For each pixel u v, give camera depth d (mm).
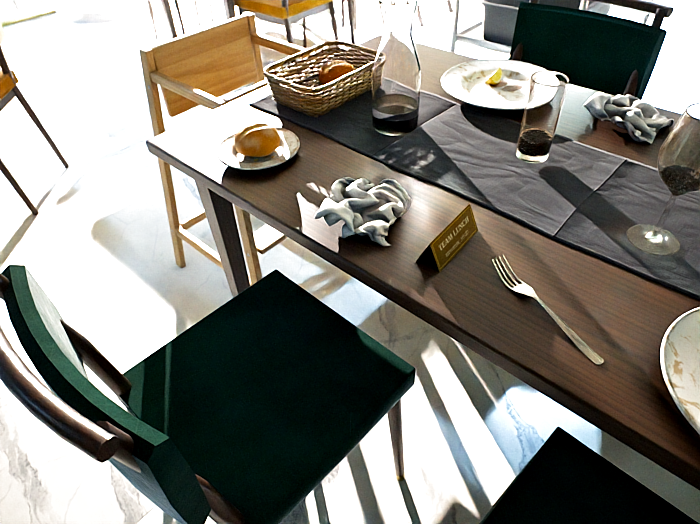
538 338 650
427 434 1355
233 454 841
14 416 1444
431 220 835
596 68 1437
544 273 735
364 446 1337
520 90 1156
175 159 1012
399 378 936
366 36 3559
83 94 3032
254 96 1205
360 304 1707
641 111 1046
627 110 1027
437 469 1285
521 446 1320
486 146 996
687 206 834
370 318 1660
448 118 1086
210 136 1071
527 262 753
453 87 1152
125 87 3082
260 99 1188
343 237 797
